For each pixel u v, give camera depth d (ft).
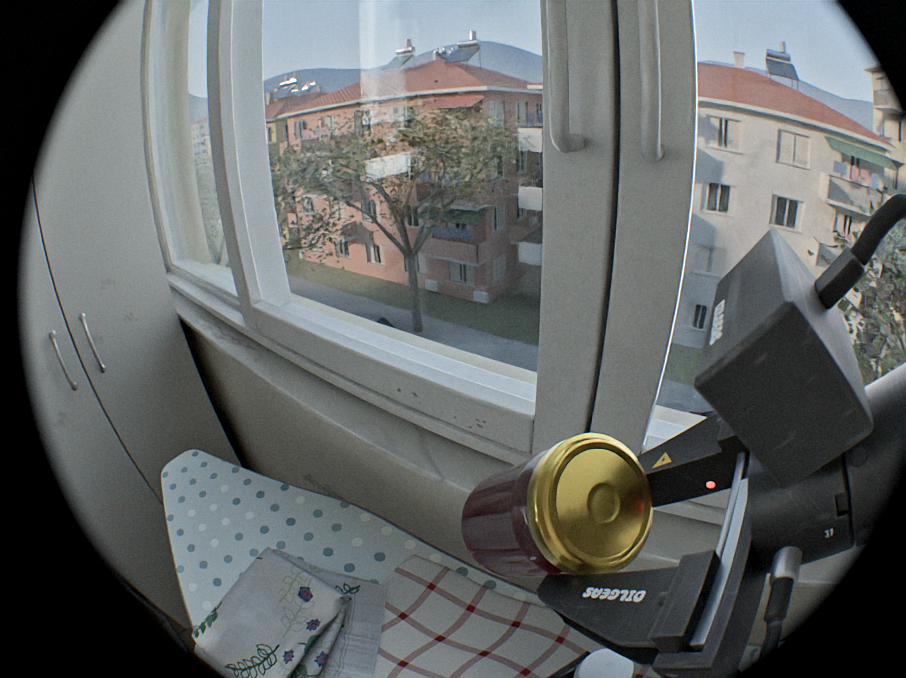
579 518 0.497
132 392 2.272
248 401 2.757
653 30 0.588
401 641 1.109
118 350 2.148
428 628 1.172
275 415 2.508
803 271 0.323
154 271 2.377
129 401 2.245
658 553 1.022
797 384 0.227
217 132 1.672
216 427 3.041
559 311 1.073
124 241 2.100
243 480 1.797
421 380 1.477
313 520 1.631
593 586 0.421
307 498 1.750
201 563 1.263
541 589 0.477
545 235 1.014
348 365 1.701
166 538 2.459
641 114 0.675
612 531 0.503
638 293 0.940
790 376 0.230
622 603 0.359
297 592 1.195
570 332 1.079
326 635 1.045
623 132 0.817
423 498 1.854
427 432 1.617
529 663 1.017
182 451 2.711
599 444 0.580
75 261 1.741
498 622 1.197
